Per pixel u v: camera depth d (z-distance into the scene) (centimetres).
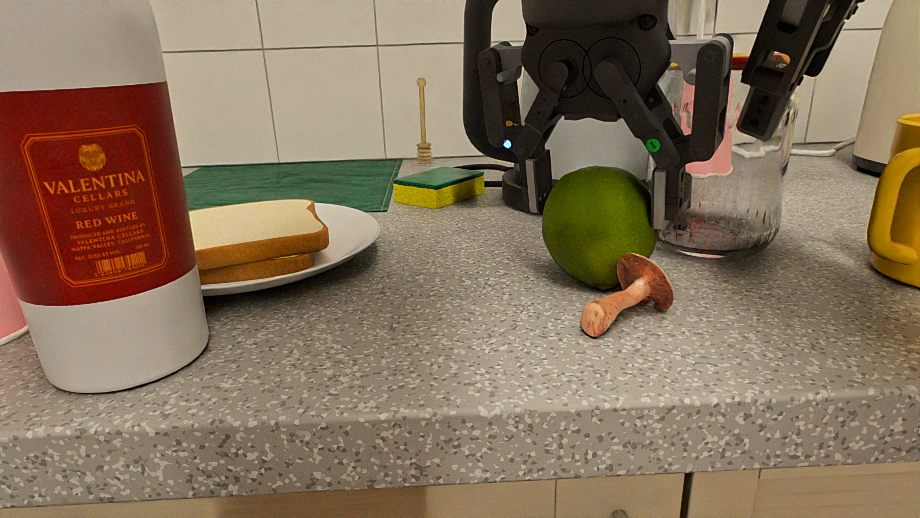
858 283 36.3
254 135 80.3
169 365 27.9
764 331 30.7
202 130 79.8
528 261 41.8
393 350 30.0
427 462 25.7
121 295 25.6
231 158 81.3
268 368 28.7
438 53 77.6
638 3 27.7
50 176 23.1
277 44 76.5
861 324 31.2
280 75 77.8
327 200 60.5
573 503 31.8
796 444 26.1
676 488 31.7
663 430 25.6
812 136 83.3
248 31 75.8
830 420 25.7
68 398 26.7
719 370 27.3
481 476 26.0
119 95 23.7
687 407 25.2
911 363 27.3
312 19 75.6
